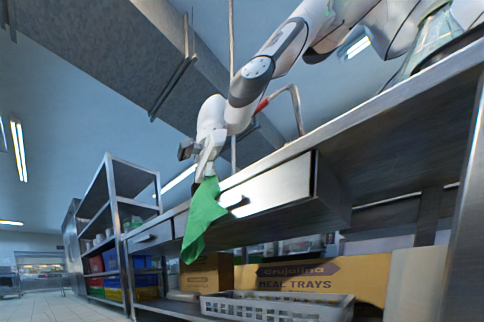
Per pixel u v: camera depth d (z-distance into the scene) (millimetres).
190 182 3249
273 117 1958
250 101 460
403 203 708
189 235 594
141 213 1422
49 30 984
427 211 591
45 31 987
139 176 1334
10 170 2573
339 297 551
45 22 953
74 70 1398
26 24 956
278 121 2016
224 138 474
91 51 1087
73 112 1747
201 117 542
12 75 1405
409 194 659
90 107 1708
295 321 528
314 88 1665
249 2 1101
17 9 902
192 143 545
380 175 481
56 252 6309
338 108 1898
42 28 975
